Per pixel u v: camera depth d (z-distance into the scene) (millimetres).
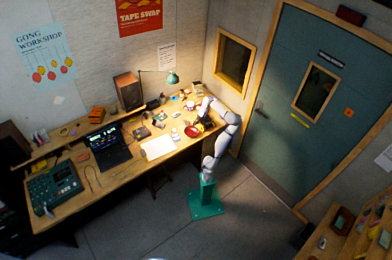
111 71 1613
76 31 1194
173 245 1821
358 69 1141
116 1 1276
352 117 1303
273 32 1492
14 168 1124
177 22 1794
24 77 1070
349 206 1605
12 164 1103
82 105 1576
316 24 1223
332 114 1421
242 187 2445
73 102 1492
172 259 1717
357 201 1518
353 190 1515
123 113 1746
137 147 1748
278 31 1468
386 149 1180
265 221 2160
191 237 1915
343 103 1318
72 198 1282
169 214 2053
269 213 2238
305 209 2094
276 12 1390
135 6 1409
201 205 2162
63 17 1068
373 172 1316
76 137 1461
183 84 2395
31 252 1323
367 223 1097
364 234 1040
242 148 2532
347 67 1192
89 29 1258
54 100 1346
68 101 1450
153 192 2065
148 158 1685
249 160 2526
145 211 2021
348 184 1535
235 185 2451
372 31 978
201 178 1784
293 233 2084
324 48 1258
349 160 1436
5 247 1057
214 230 2010
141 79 1910
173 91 2346
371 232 1018
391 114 1069
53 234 1241
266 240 1998
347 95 1271
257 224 2123
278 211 2269
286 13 1347
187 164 2560
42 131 1304
